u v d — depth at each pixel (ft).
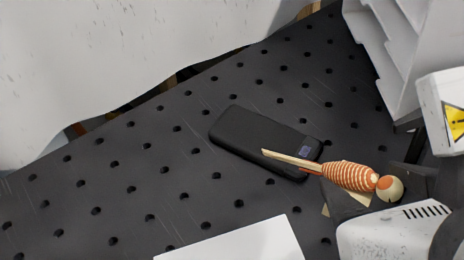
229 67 2.345
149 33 2.078
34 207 1.862
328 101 2.133
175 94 2.242
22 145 1.945
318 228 1.704
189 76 5.883
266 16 2.382
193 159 1.965
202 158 1.965
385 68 2.124
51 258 1.705
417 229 0.704
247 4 2.261
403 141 1.945
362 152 1.922
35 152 2.023
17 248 1.744
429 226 0.705
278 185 1.844
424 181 1.001
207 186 1.867
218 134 1.984
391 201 1.103
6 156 1.935
